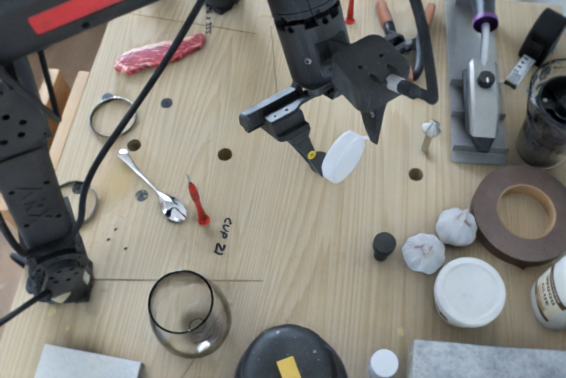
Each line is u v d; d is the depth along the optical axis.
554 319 0.664
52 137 0.886
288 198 0.779
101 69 0.881
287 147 0.813
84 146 0.821
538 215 0.761
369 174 0.792
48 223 0.553
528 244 0.720
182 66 0.879
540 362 0.640
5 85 0.369
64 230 0.577
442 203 0.771
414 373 0.639
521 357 0.643
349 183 0.787
